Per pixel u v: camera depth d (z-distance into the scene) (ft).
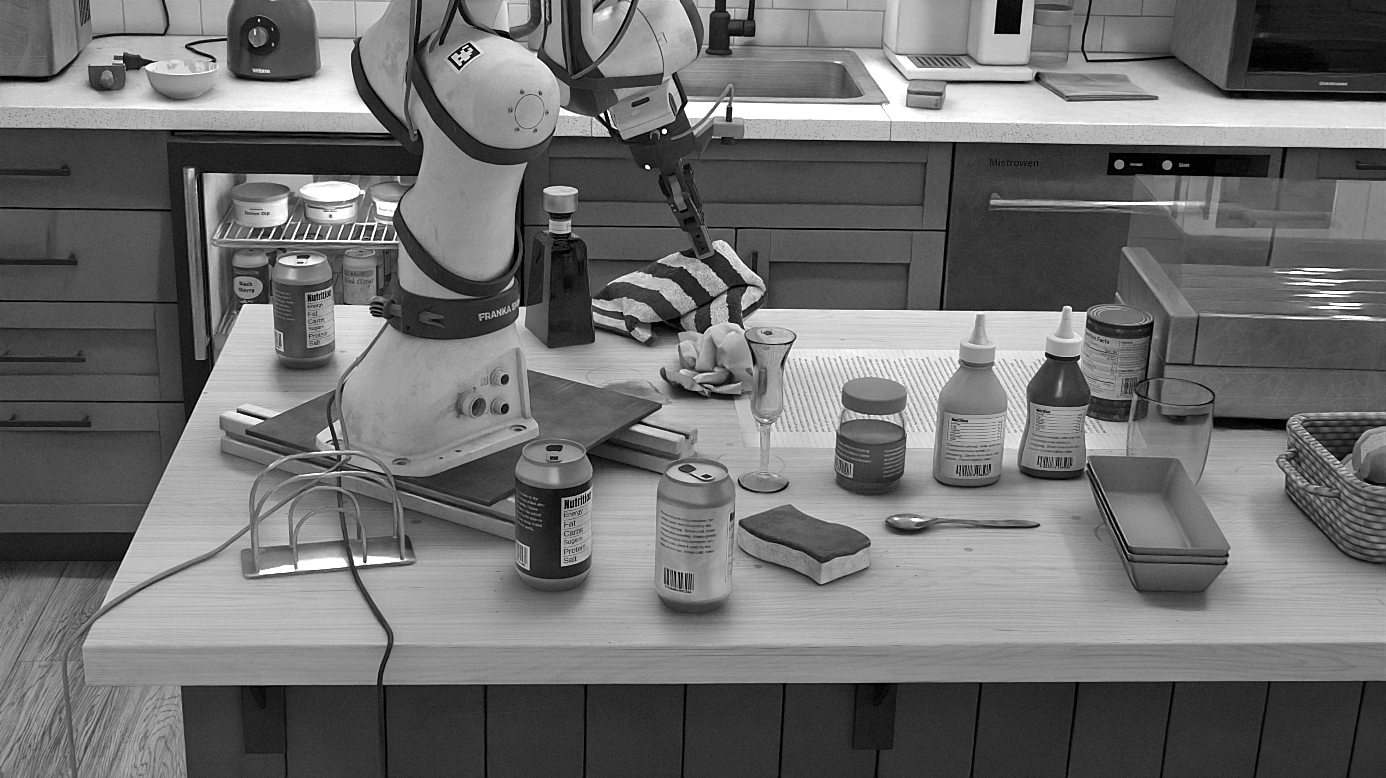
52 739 10.268
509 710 6.279
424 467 5.881
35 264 11.082
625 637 5.299
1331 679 5.440
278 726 6.225
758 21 12.952
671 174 7.318
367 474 5.541
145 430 11.625
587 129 11.031
